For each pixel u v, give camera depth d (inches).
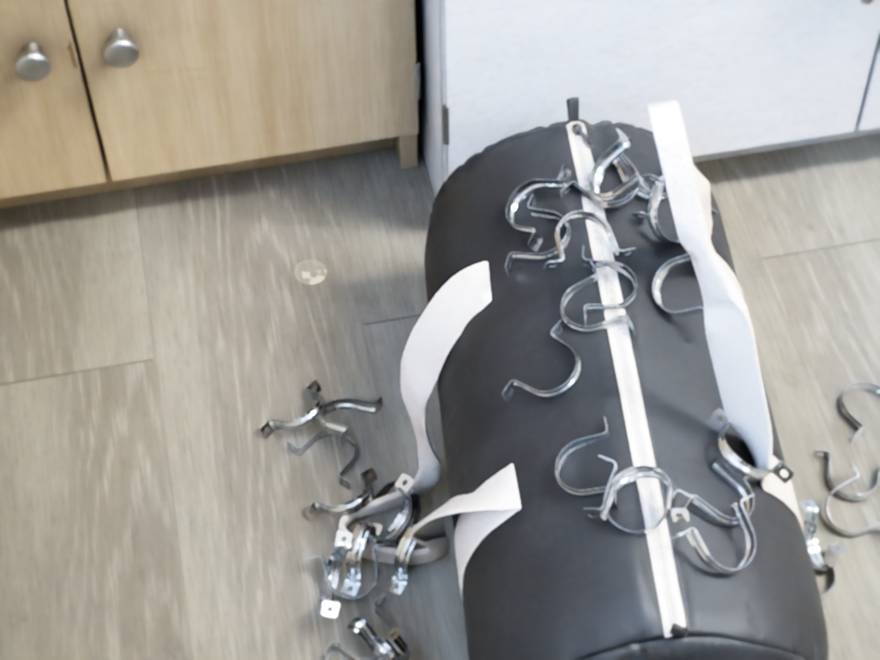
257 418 57.88
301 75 58.66
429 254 54.46
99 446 57.28
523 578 44.97
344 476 56.43
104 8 54.59
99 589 54.00
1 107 57.07
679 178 40.85
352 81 59.37
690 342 48.25
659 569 43.42
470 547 47.45
